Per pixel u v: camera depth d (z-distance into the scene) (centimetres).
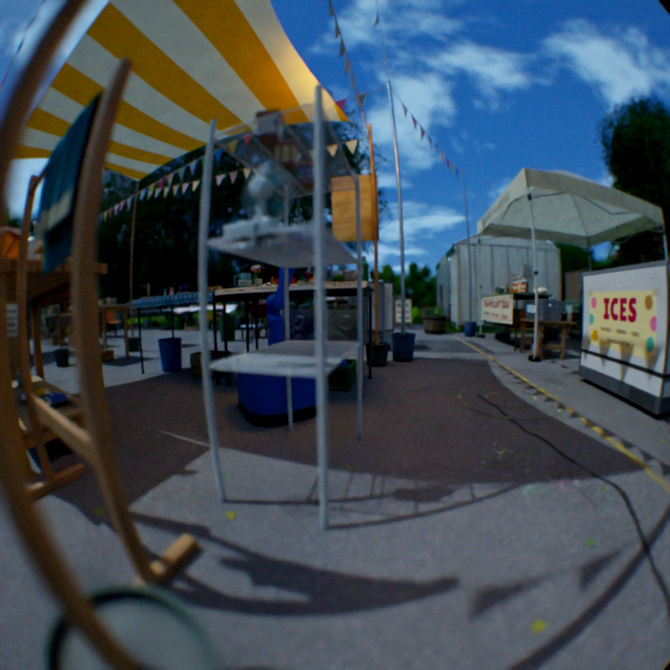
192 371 243.9
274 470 99.5
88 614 10.7
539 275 571.2
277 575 51.8
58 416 43.8
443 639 31.8
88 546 43.3
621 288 115.8
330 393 197.5
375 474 96.0
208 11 101.4
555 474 73.3
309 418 152.1
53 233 41.0
